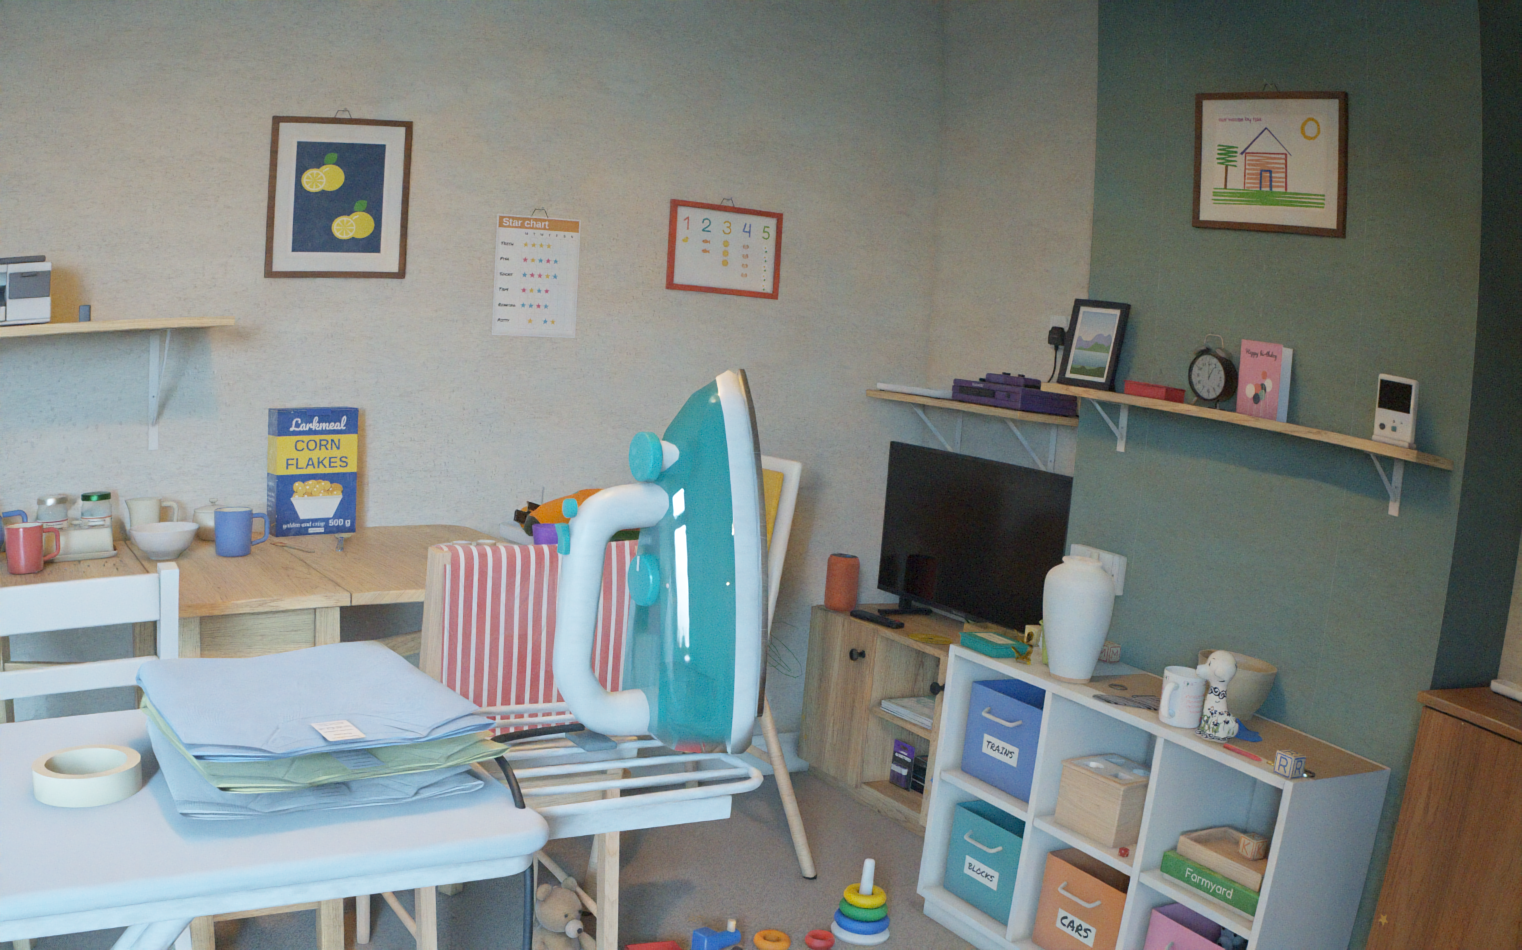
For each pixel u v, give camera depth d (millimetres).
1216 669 2130
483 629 2098
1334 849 2110
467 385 3084
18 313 2293
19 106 2389
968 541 3332
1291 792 1987
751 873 3152
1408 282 1890
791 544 3625
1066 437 3160
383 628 3224
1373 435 1952
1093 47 2745
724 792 942
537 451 3222
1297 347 2160
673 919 2890
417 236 2891
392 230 2855
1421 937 1978
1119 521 2685
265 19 2534
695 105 3030
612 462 3316
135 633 2845
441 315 2991
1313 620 2256
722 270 3230
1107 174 2491
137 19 2415
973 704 2770
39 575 2454
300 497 2884
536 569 2100
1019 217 3140
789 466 2856
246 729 823
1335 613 2205
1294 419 2207
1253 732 2238
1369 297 1978
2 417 2649
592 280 3109
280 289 2809
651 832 3372
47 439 2713
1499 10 1580
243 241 2730
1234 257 2244
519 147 2901
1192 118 2238
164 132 2553
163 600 1868
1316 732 2289
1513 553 2045
